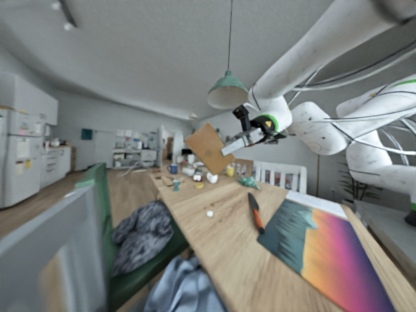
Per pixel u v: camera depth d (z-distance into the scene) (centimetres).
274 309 16.1
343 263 23.3
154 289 32.9
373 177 47.4
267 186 73.2
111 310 33.2
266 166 101.6
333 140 31.8
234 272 20.7
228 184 73.0
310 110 34.4
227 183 75.1
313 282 19.6
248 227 33.1
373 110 32.5
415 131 34.1
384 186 44.9
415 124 36.4
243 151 330.2
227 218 36.9
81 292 21.0
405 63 139.0
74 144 307.9
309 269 21.7
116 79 229.9
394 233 33.1
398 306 17.2
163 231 52.8
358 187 152.4
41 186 185.0
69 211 17.6
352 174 55.0
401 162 138.0
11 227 101.1
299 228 33.5
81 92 299.2
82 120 317.2
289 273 21.1
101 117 346.1
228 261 22.7
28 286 11.9
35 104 186.4
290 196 58.2
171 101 326.9
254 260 23.2
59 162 218.0
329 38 17.3
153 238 46.5
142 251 43.1
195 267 37.0
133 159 385.3
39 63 194.1
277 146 254.8
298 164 221.6
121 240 49.9
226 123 395.1
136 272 39.9
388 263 24.1
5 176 124.6
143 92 280.3
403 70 139.8
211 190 60.9
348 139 31.0
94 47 155.4
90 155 331.4
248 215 39.2
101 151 348.8
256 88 34.5
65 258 17.9
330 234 31.6
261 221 33.2
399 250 27.9
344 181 162.9
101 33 135.0
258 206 44.5
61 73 219.5
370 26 14.3
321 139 33.6
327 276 20.7
